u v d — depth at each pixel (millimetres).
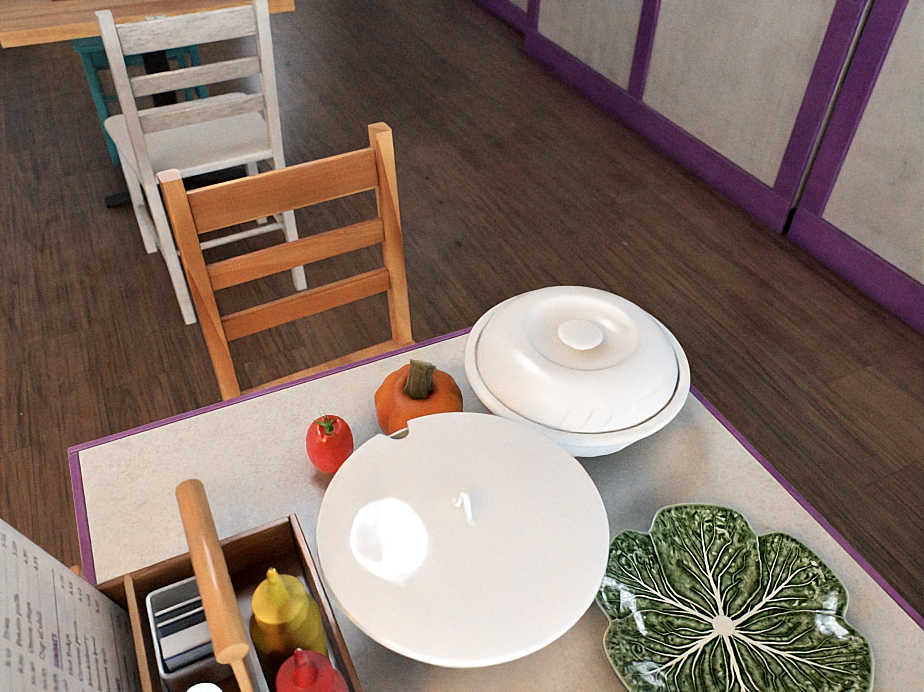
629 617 732
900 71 2104
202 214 1159
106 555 792
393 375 913
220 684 687
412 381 873
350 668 647
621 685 704
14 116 3157
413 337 2180
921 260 2206
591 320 912
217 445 906
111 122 2152
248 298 2294
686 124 2922
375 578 615
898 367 2138
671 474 891
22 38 1900
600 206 2741
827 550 819
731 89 2664
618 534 788
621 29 3116
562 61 3537
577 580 621
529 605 601
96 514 829
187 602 679
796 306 2334
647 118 3093
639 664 694
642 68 3038
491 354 864
